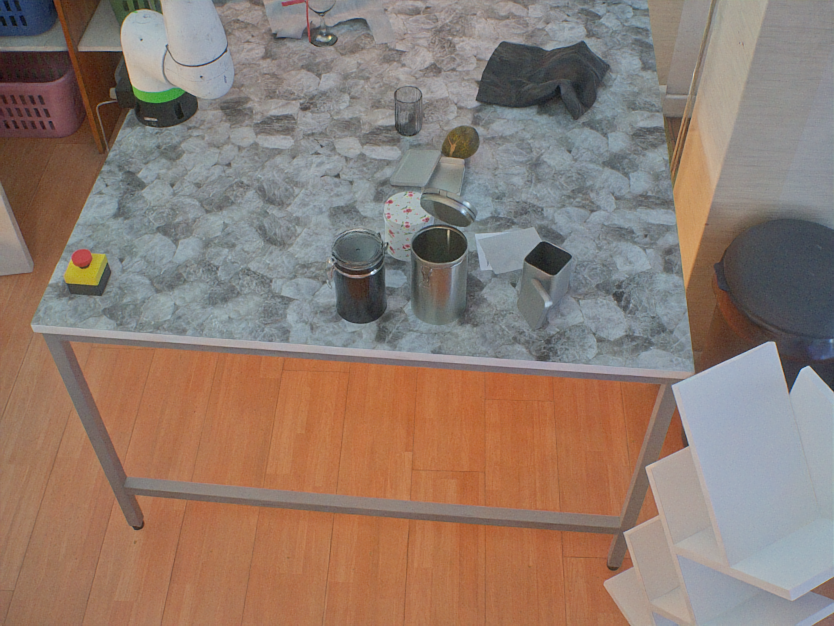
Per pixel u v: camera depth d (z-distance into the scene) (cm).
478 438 272.0
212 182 216.6
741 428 182.3
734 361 181.5
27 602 238.4
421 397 281.2
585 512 256.6
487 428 274.2
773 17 194.9
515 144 225.6
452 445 270.4
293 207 211.2
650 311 191.8
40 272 313.5
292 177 217.7
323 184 216.2
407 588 242.3
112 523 253.5
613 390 283.0
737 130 217.0
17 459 266.3
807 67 203.5
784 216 235.8
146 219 208.7
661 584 222.4
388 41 253.0
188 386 283.4
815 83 206.4
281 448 269.5
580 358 184.0
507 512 232.0
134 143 225.8
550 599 240.4
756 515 183.8
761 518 184.2
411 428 274.1
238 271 198.6
